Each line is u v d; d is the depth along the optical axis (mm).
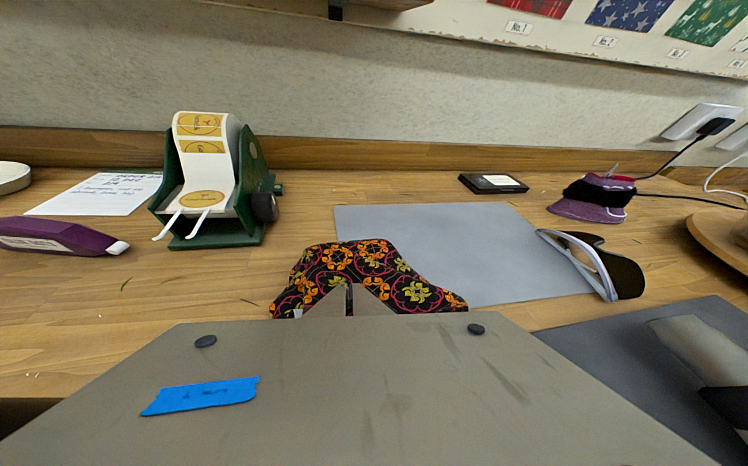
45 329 175
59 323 179
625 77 404
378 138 424
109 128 339
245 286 221
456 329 87
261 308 205
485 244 305
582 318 230
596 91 417
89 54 272
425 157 455
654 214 427
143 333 179
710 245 309
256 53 296
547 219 375
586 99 427
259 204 252
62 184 321
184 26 266
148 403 53
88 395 55
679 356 179
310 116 372
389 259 231
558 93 408
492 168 510
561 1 288
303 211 327
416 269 257
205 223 271
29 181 309
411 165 466
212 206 221
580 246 267
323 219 316
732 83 450
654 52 359
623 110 461
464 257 281
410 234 306
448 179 460
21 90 289
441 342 78
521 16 294
